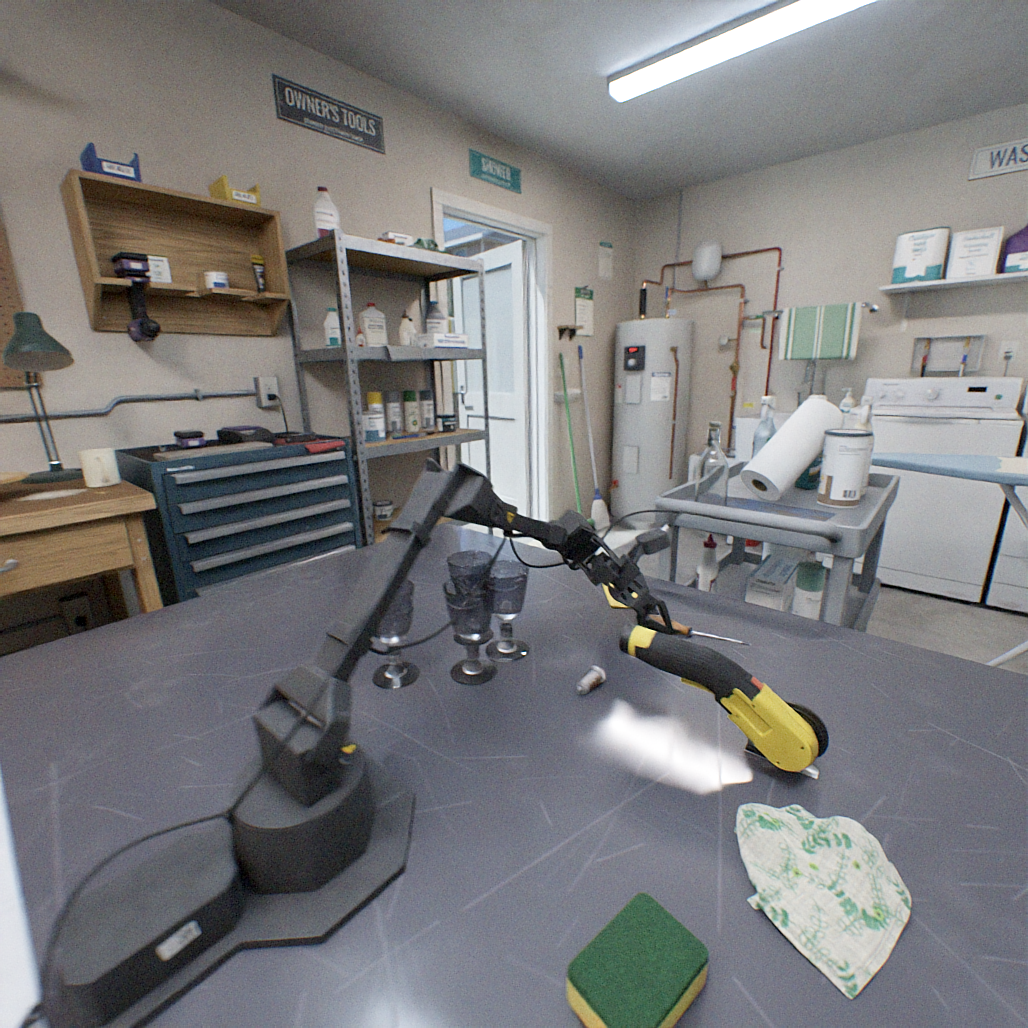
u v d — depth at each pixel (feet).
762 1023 1.182
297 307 6.955
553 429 11.753
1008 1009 1.189
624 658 2.718
